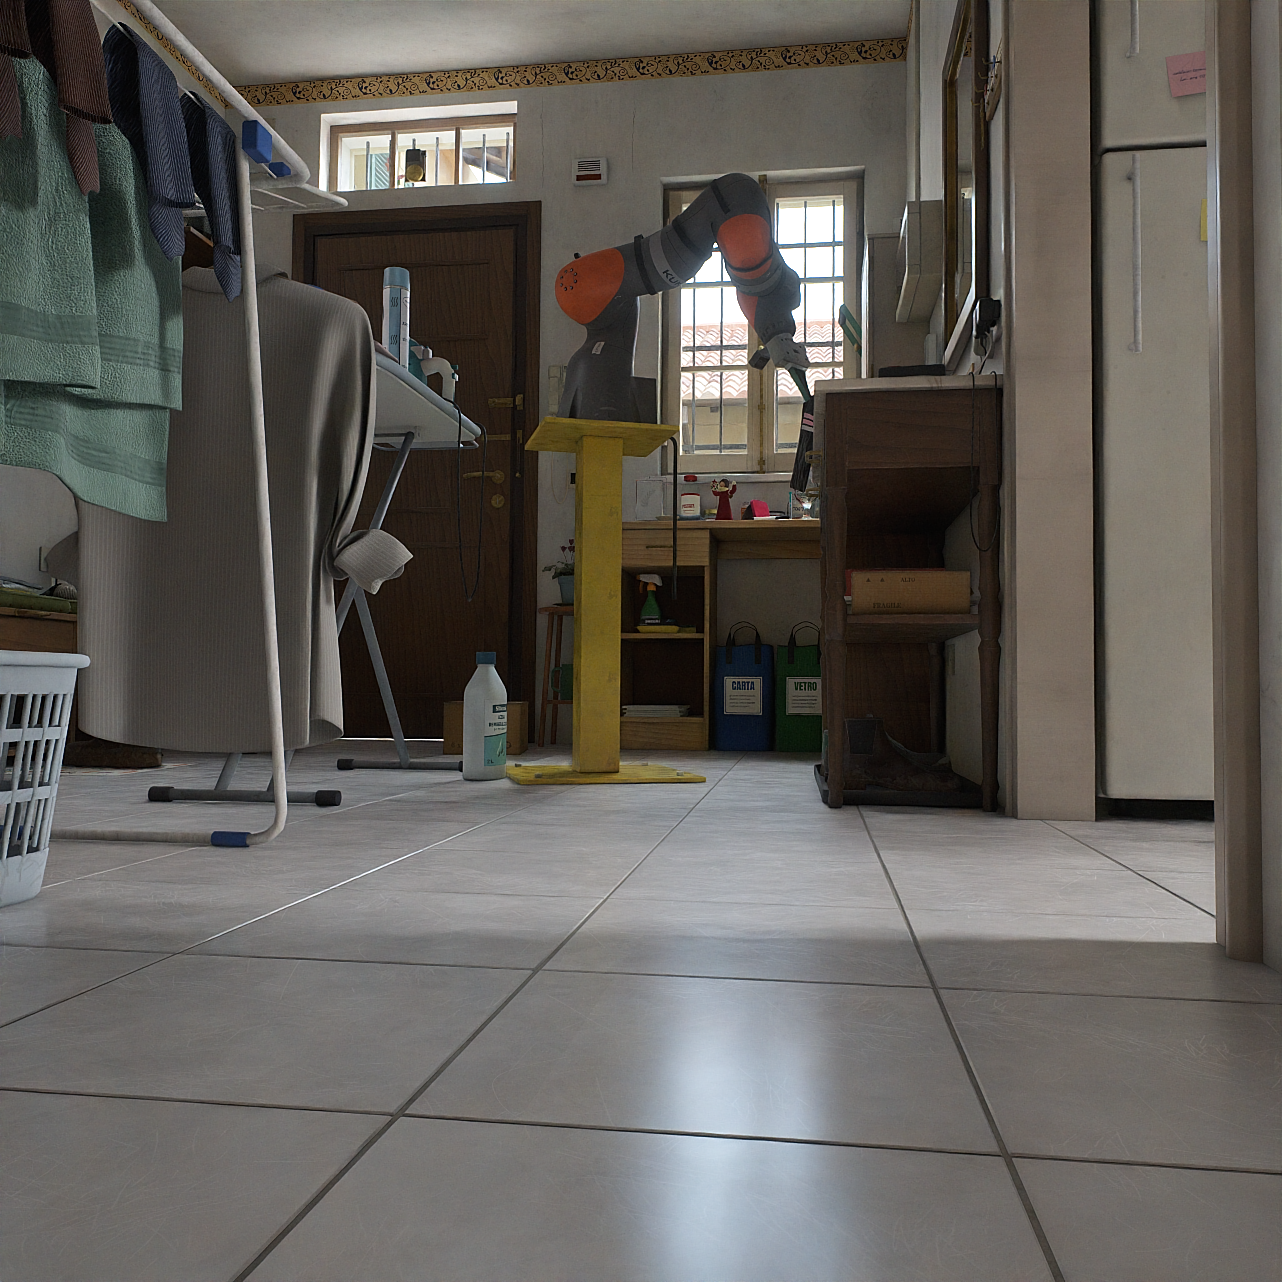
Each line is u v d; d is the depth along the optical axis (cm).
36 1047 68.1
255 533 171.8
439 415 268.0
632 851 151.9
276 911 110.0
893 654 304.4
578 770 275.3
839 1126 56.8
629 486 443.2
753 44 441.1
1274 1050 69.5
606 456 278.4
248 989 81.5
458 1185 49.7
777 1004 78.7
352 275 462.3
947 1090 62.1
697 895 120.0
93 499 134.9
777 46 441.9
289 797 206.4
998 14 222.5
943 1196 49.1
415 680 451.3
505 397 450.7
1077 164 196.6
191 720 172.4
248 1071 64.2
